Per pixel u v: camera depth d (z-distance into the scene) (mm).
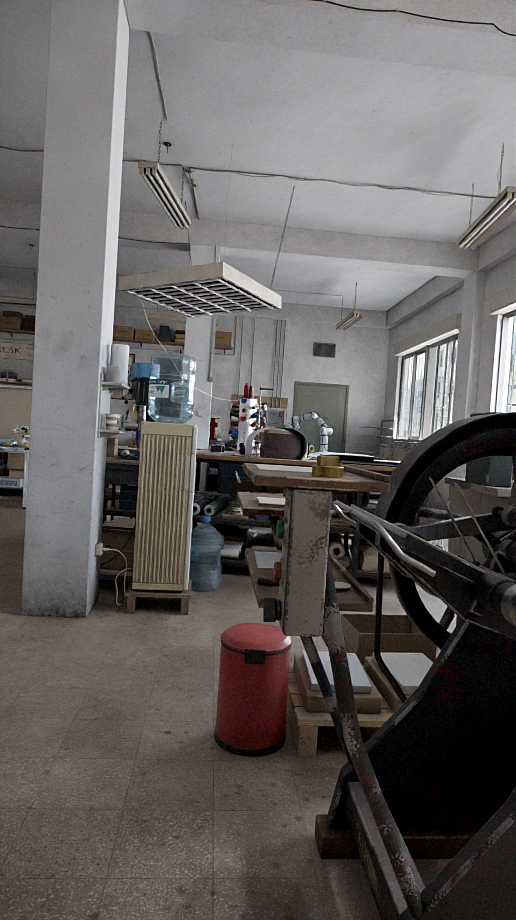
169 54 4080
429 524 1576
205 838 1512
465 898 1023
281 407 11498
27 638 2827
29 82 4526
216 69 4213
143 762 1839
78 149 3068
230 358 11389
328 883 1386
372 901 1340
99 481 3319
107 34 3055
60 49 3038
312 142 5158
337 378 11586
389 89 4317
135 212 7098
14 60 4262
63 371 3111
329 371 11566
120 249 8615
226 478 7135
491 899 1027
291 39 3380
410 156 5294
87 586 3173
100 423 3194
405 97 4403
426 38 3300
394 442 10900
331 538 4539
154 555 3319
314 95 4453
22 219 6987
